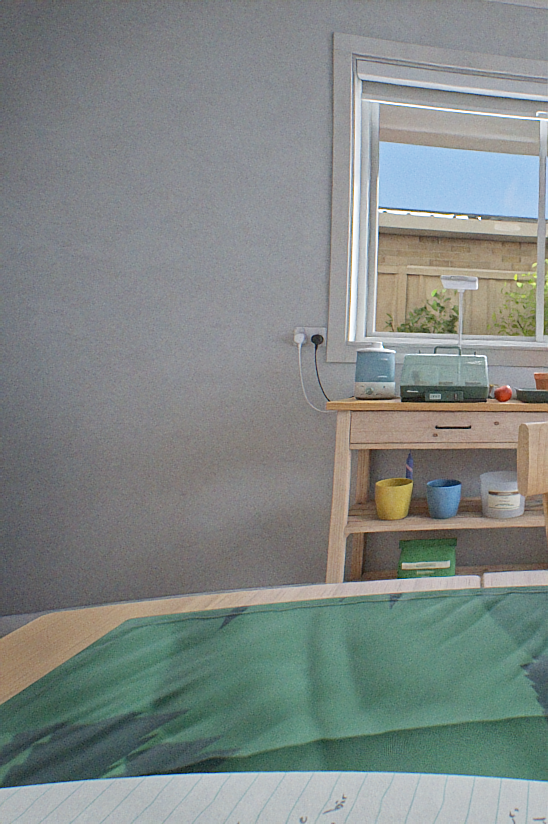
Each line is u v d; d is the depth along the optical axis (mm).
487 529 1767
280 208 1735
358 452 1665
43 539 1594
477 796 110
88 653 169
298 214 1741
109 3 1707
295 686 146
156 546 1628
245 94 1743
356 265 1814
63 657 169
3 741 136
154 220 1681
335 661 156
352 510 1559
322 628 175
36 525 1593
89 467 1617
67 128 1667
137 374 1647
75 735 135
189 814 110
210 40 1739
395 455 1738
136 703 144
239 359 1688
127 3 1714
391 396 1557
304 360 1715
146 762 124
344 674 150
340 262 1739
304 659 158
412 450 1746
